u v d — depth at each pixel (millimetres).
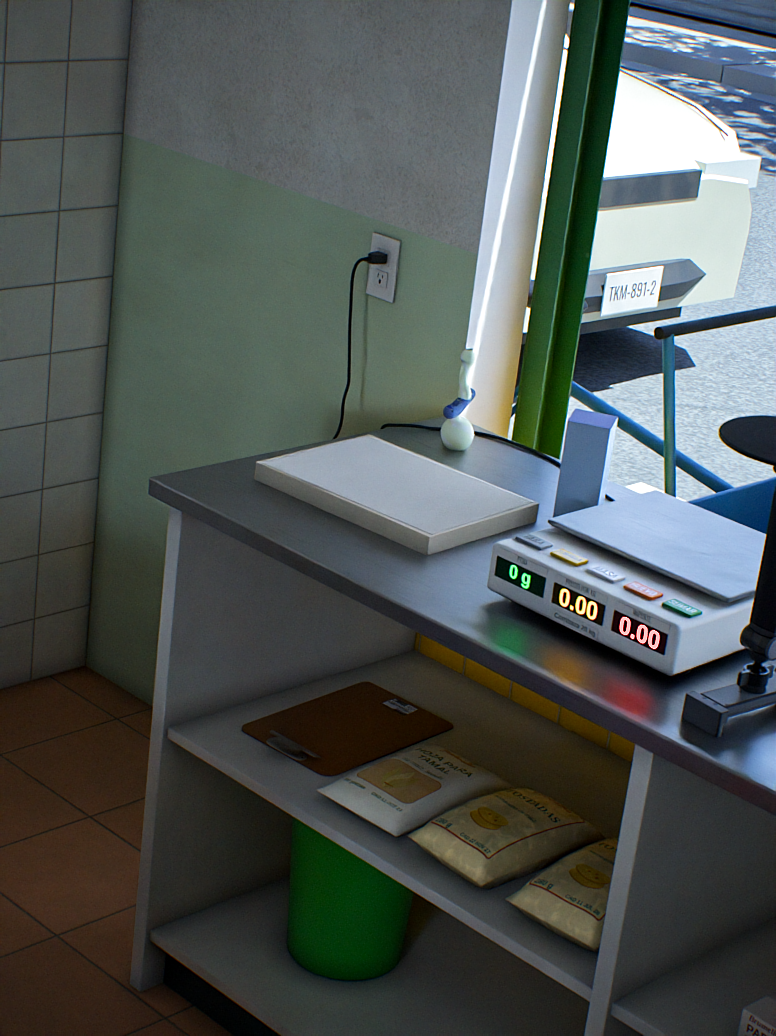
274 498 3182
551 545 2886
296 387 4010
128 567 4492
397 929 3413
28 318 4230
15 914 3700
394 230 3750
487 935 2910
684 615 2713
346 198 3823
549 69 3588
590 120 3697
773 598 2586
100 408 4447
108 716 4452
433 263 3697
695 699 2598
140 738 4376
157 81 4142
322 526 3096
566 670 2716
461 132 3595
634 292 7379
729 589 2777
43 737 4330
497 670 2750
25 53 4012
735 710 2600
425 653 3726
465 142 3593
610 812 3255
